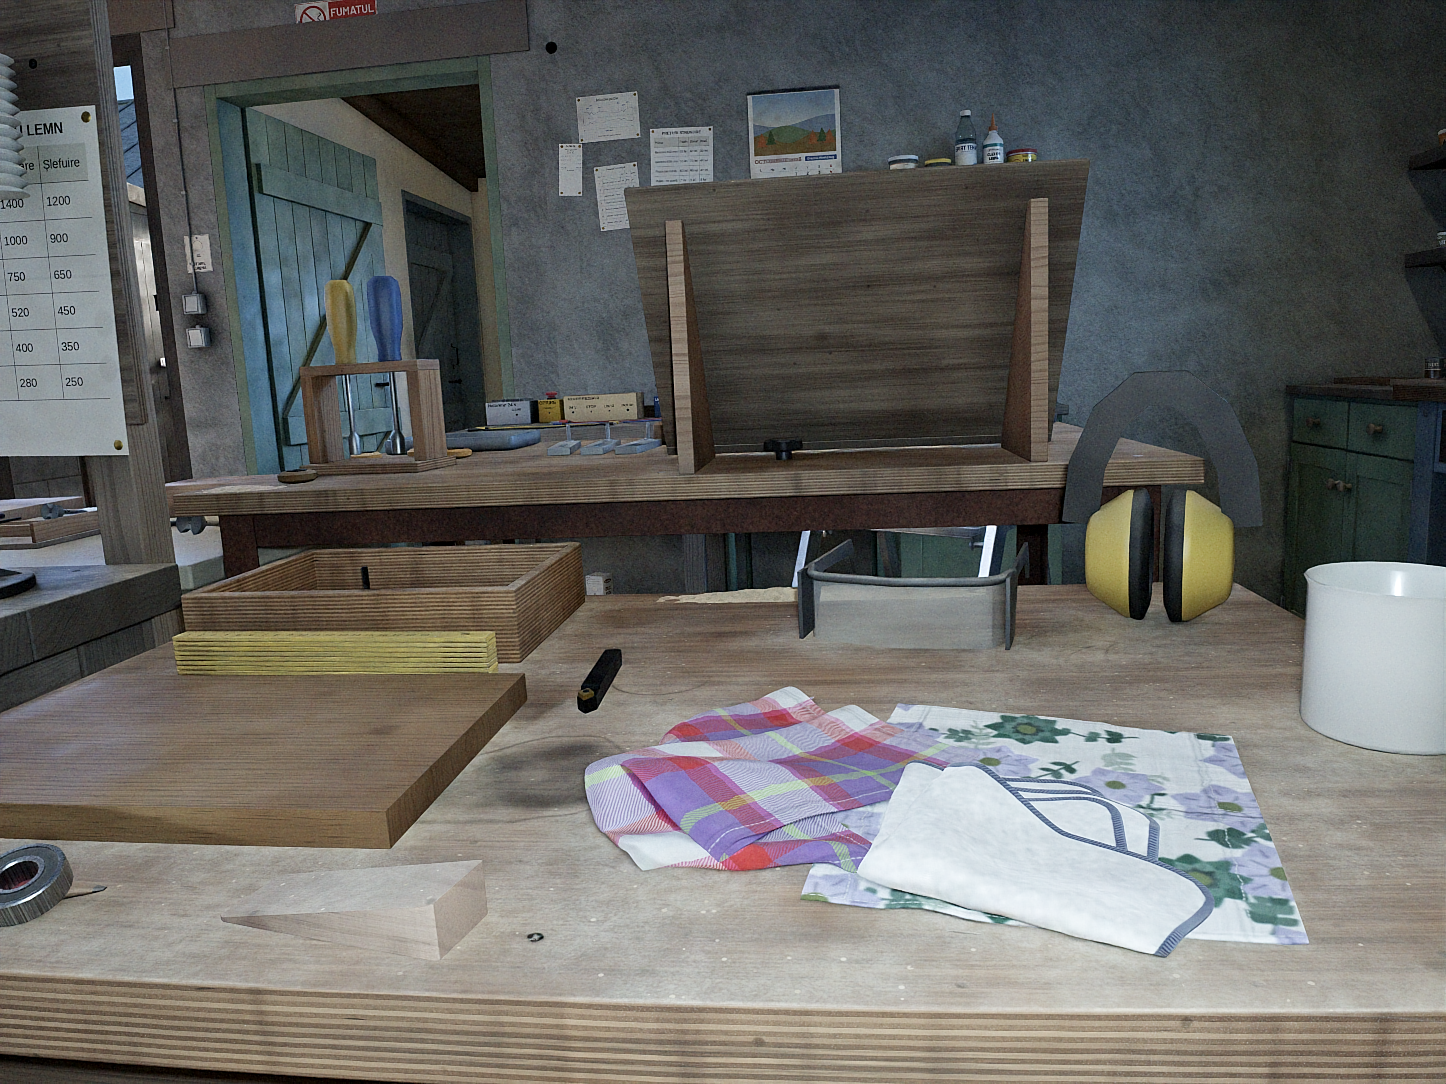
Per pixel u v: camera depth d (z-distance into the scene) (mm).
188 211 3510
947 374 1070
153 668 737
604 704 611
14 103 822
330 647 668
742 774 434
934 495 981
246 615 725
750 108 3237
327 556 904
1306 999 299
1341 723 488
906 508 987
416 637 656
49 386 863
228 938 363
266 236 3738
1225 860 381
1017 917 341
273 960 348
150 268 6317
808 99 3212
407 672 662
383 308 1156
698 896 381
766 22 3187
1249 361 3205
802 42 3186
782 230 973
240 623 727
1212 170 3116
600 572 3311
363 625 716
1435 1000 293
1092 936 329
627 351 3426
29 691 783
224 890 399
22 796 457
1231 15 3029
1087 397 3283
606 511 1021
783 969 331
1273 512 3280
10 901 372
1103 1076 304
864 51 3170
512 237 3400
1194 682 597
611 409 3188
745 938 350
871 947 341
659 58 3243
